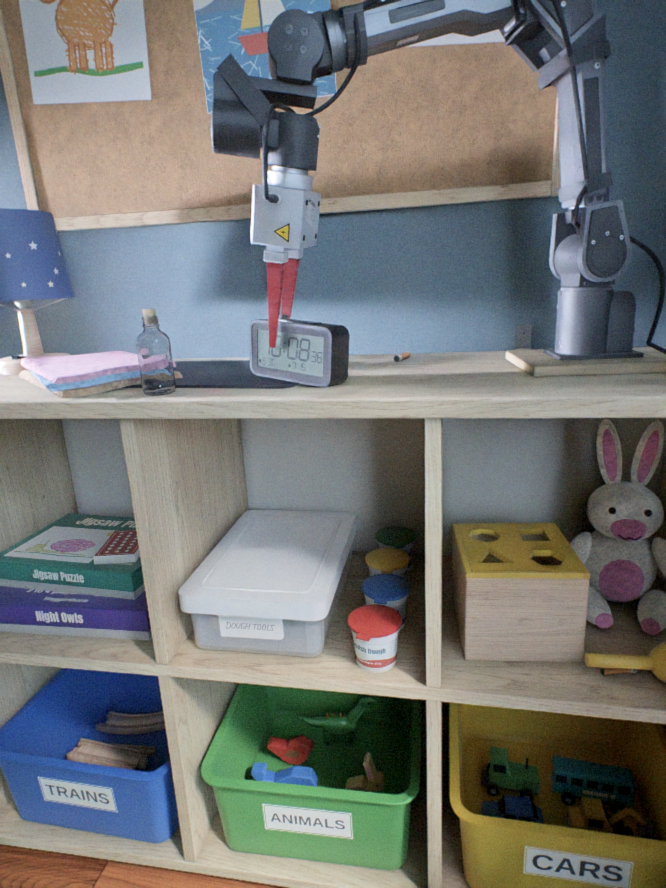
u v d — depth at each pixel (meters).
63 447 1.113
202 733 0.886
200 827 0.883
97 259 1.033
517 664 0.742
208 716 0.908
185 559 0.823
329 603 0.763
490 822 0.745
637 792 0.936
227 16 0.872
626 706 0.665
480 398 0.590
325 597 0.744
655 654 0.693
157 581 0.743
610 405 0.567
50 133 0.972
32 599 0.860
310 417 0.629
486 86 0.836
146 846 0.898
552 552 0.766
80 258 1.038
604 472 0.822
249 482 1.069
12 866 0.944
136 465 0.698
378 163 0.890
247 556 0.866
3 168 1.019
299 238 0.639
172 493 0.782
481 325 0.941
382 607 0.772
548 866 0.760
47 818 0.933
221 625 0.779
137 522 0.721
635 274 0.880
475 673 0.729
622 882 0.745
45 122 0.969
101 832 0.915
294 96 0.621
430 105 0.856
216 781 0.825
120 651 0.809
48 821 0.935
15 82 0.957
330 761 1.028
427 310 0.951
